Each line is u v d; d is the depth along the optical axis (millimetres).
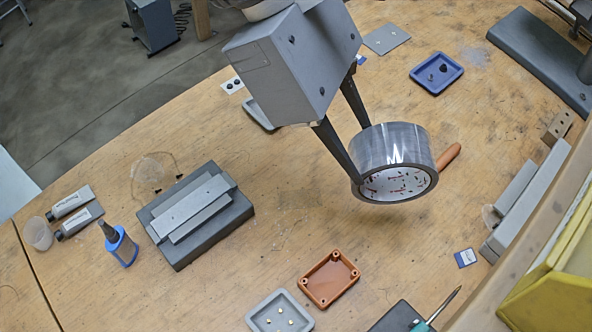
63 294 515
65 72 2013
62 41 2164
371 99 718
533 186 559
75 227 558
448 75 755
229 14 2244
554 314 90
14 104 1895
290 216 597
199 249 545
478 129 690
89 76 1989
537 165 652
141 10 1788
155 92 1920
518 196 591
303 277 530
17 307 493
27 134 1782
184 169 635
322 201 611
